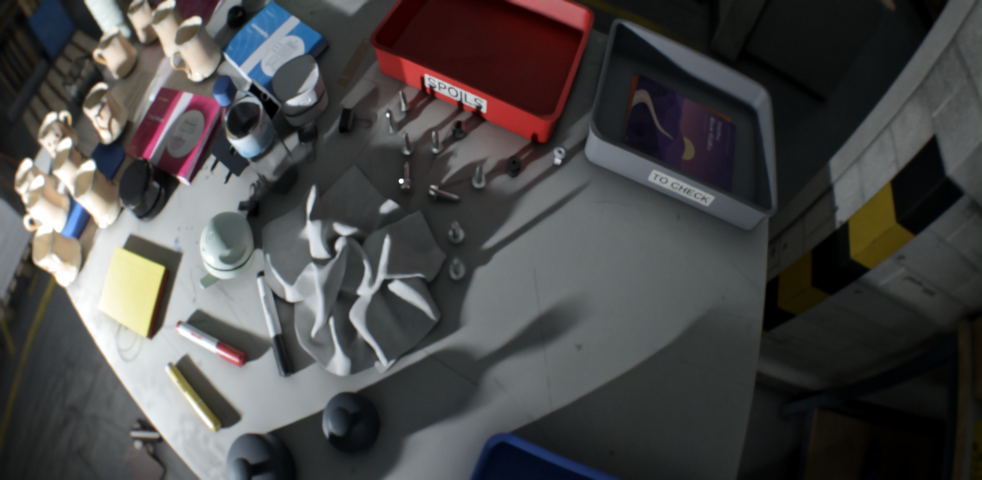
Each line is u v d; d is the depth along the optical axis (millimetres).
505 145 634
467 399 462
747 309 500
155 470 945
